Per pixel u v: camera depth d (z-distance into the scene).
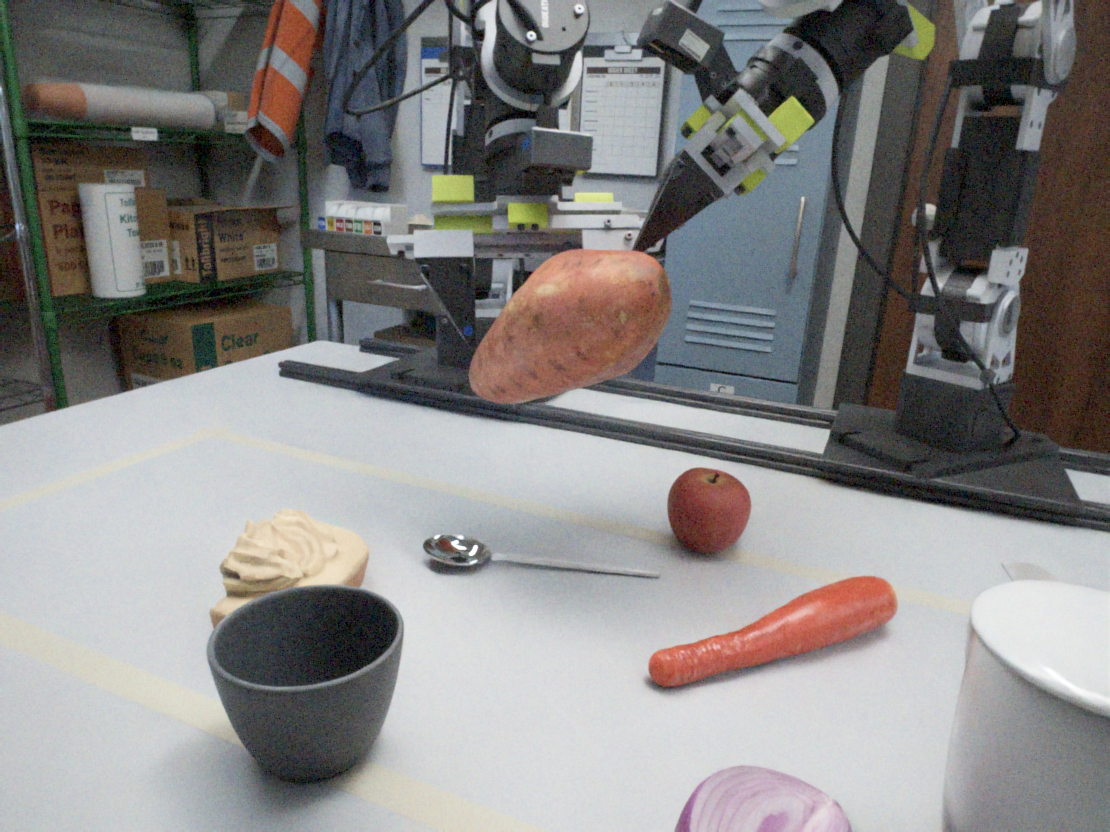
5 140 1.612
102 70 2.234
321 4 2.168
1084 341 1.788
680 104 1.507
